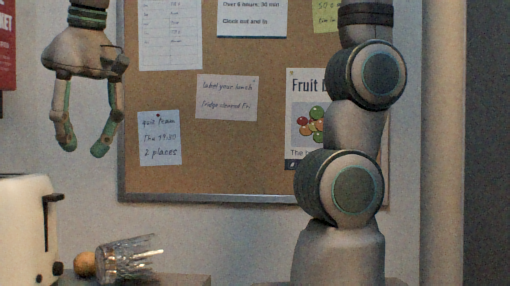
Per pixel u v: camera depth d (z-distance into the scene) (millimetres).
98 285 949
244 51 1505
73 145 887
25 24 1546
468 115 1400
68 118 927
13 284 814
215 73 1518
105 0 845
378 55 848
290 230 1513
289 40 1486
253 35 1499
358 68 846
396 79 857
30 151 1576
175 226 1559
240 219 1532
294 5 1482
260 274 1528
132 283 968
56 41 840
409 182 1464
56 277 921
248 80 1505
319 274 837
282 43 1489
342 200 832
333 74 894
